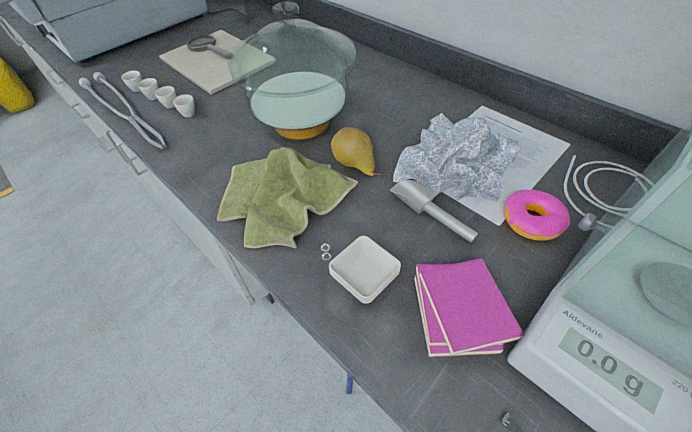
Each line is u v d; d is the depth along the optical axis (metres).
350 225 0.639
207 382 1.328
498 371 0.476
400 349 0.499
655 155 0.685
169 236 1.763
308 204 0.668
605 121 0.713
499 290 0.496
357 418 1.233
